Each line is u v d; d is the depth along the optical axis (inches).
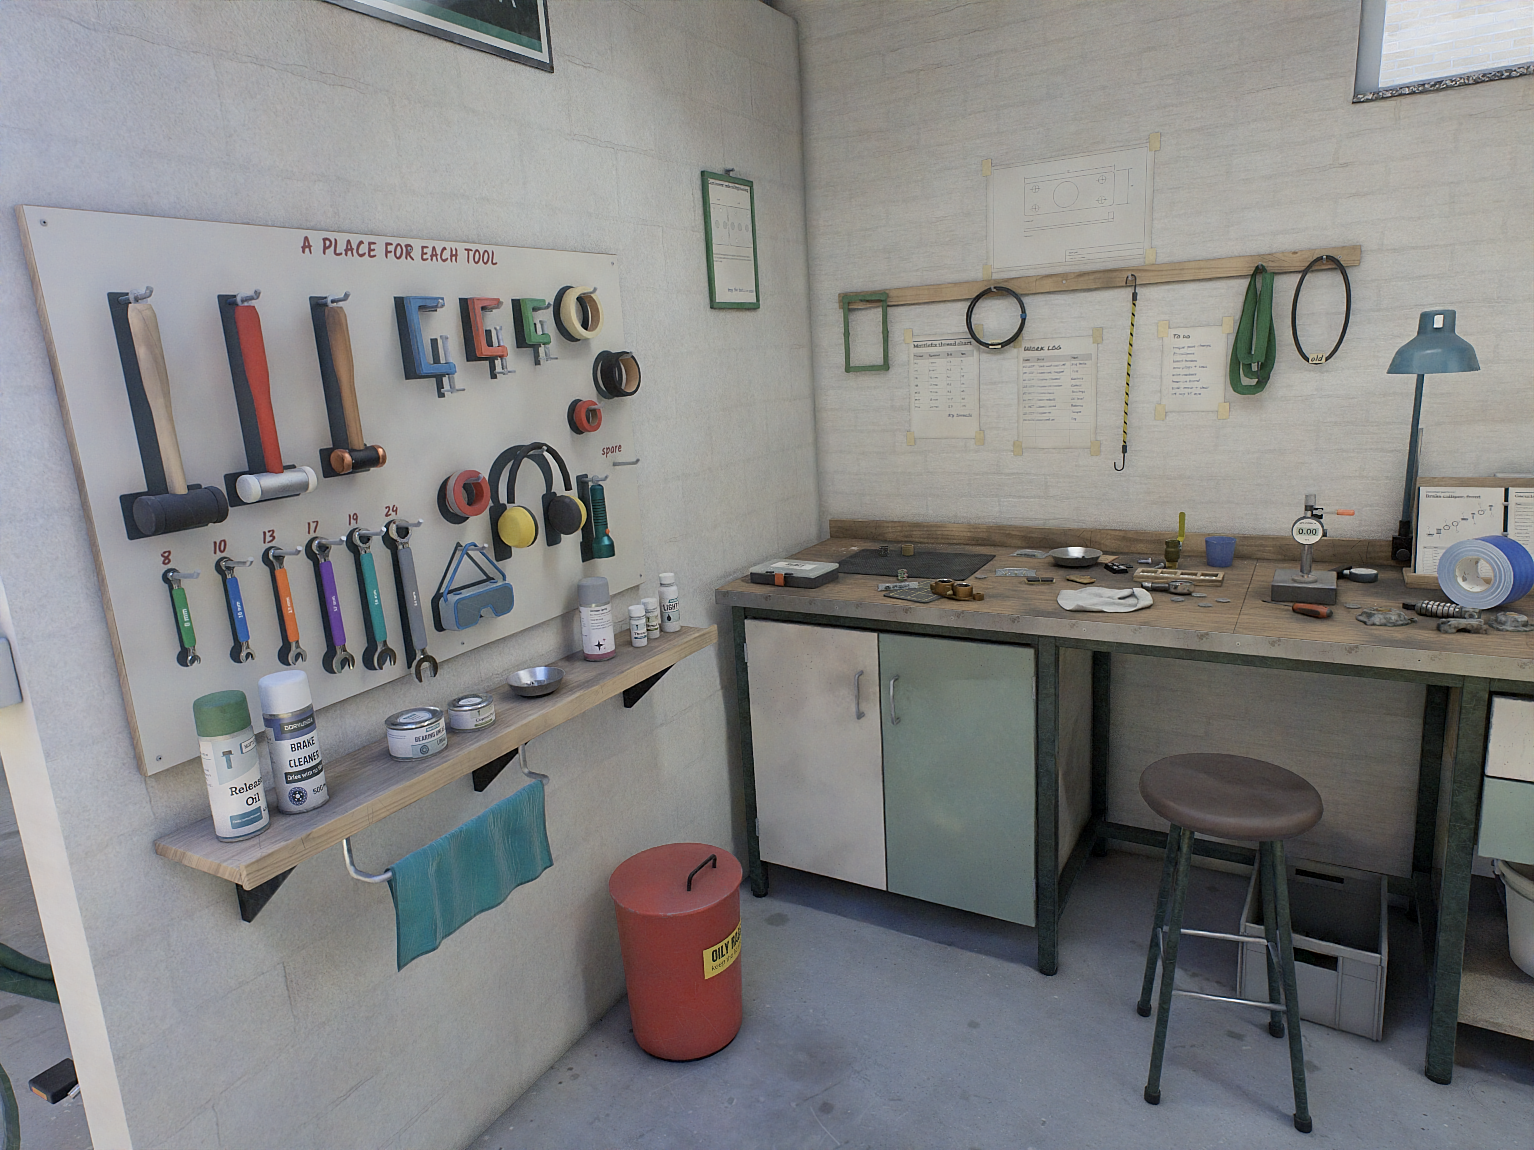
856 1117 76.65
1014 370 106.72
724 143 98.91
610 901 89.98
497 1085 78.66
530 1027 81.61
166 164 52.65
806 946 98.41
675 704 97.22
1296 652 73.63
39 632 48.76
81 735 50.68
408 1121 70.98
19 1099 84.95
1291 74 88.84
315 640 61.00
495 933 77.36
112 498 50.49
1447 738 90.67
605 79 82.69
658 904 80.34
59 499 49.16
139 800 53.34
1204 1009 86.39
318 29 59.81
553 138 77.71
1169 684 105.88
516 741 66.19
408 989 70.16
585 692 72.16
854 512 120.20
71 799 50.48
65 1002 54.61
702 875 83.61
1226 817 69.54
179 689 53.99
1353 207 88.69
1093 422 103.71
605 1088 81.25
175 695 53.82
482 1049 76.94
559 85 77.97
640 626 83.27
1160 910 82.14
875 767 95.86
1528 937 78.52
